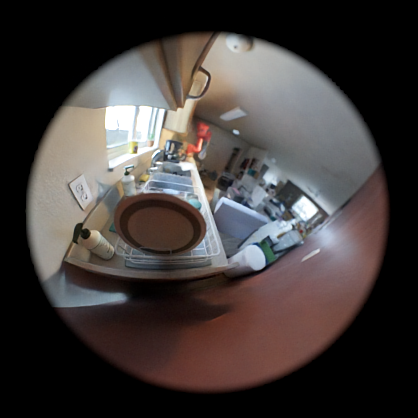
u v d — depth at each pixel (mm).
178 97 89
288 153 1845
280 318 62
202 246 392
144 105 110
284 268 398
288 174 4541
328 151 499
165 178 810
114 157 317
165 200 154
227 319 126
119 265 196
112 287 231
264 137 1932
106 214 266
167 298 479
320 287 61
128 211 142
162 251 260
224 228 1376
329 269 79
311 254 265
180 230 237
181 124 802
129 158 368
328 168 782
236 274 943
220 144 3692
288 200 6381
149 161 745
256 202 2403
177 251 278
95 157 147
